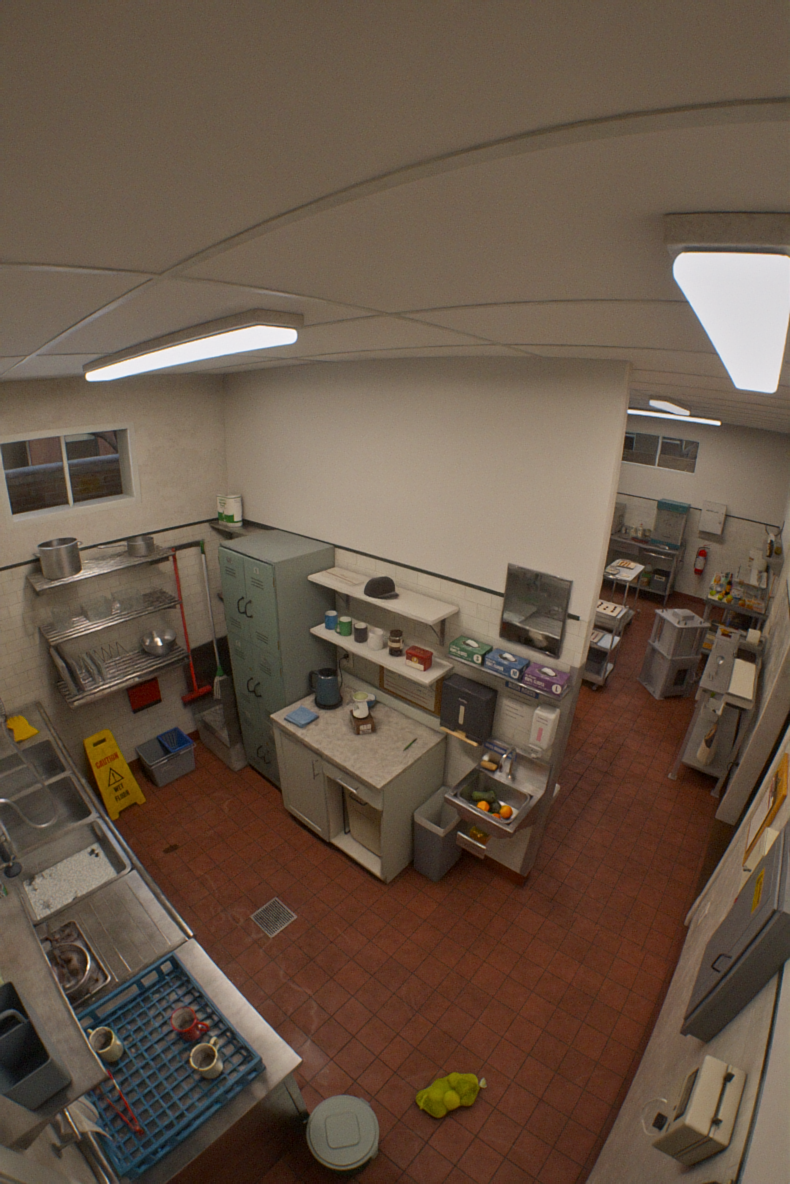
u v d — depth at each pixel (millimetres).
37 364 1673
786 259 365
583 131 286
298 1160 1386
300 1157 1398
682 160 303
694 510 7016
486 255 642
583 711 4567
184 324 1198
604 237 512
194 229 519
